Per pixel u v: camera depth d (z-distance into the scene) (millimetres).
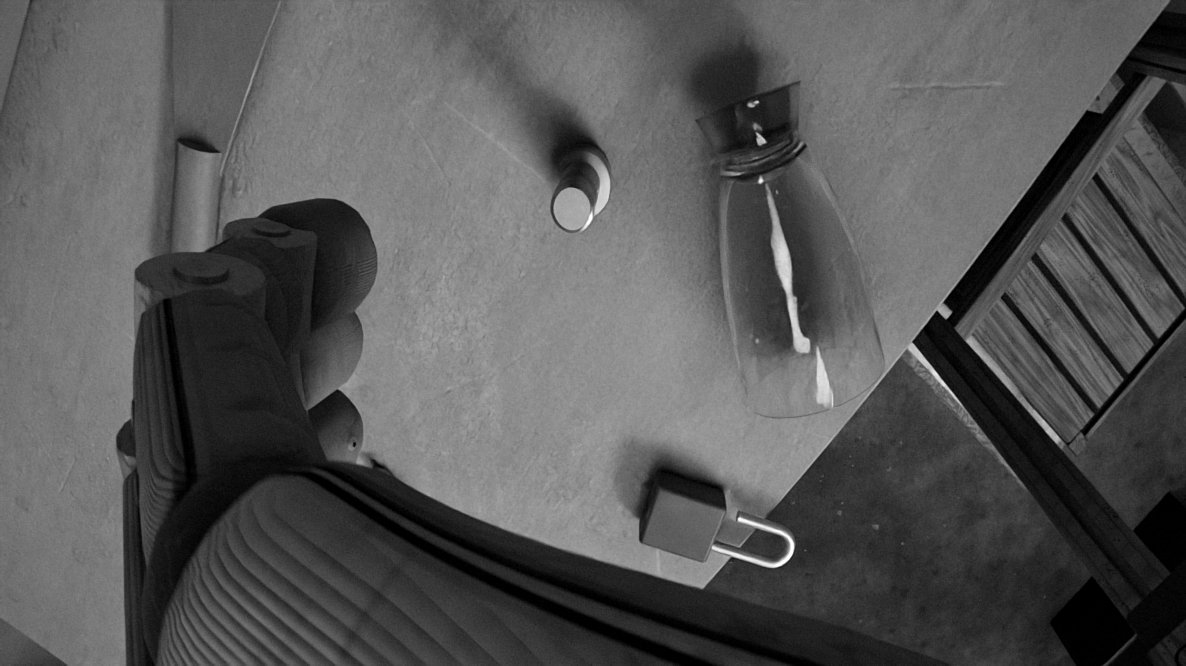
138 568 59
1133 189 885
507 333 393
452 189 368
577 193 300
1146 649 1337
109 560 475
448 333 395
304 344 88
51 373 423
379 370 406
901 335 381
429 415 413
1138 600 480
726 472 415
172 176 373
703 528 406
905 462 1418
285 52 348
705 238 370
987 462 1409
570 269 379
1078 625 1471
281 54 348
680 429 407
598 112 351
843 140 348
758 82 342
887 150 348
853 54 334
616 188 364
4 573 490
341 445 130
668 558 438
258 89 354
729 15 332
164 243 387
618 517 429
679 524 406
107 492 453
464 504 433
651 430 408
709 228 368
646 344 391
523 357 398
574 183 300
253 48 339
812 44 334
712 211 365
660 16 334
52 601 496
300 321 83
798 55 336
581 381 401
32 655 1021
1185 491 1411
